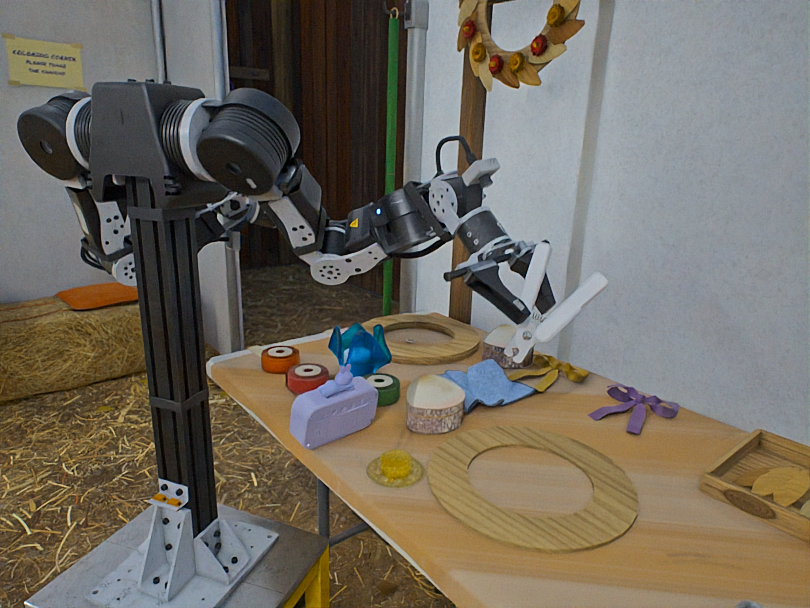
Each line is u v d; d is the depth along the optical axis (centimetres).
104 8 276.1
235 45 434.2
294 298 412.6
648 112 101.8
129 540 100.9
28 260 283.0
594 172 112.3
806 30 82.0
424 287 160.0
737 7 88.3
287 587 91.7
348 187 430.3
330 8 411.1
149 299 80.1
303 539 102.5
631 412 97.2
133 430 228.2
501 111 128.8
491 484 75.9
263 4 439.8
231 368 109.8
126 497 187.2
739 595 58.6
